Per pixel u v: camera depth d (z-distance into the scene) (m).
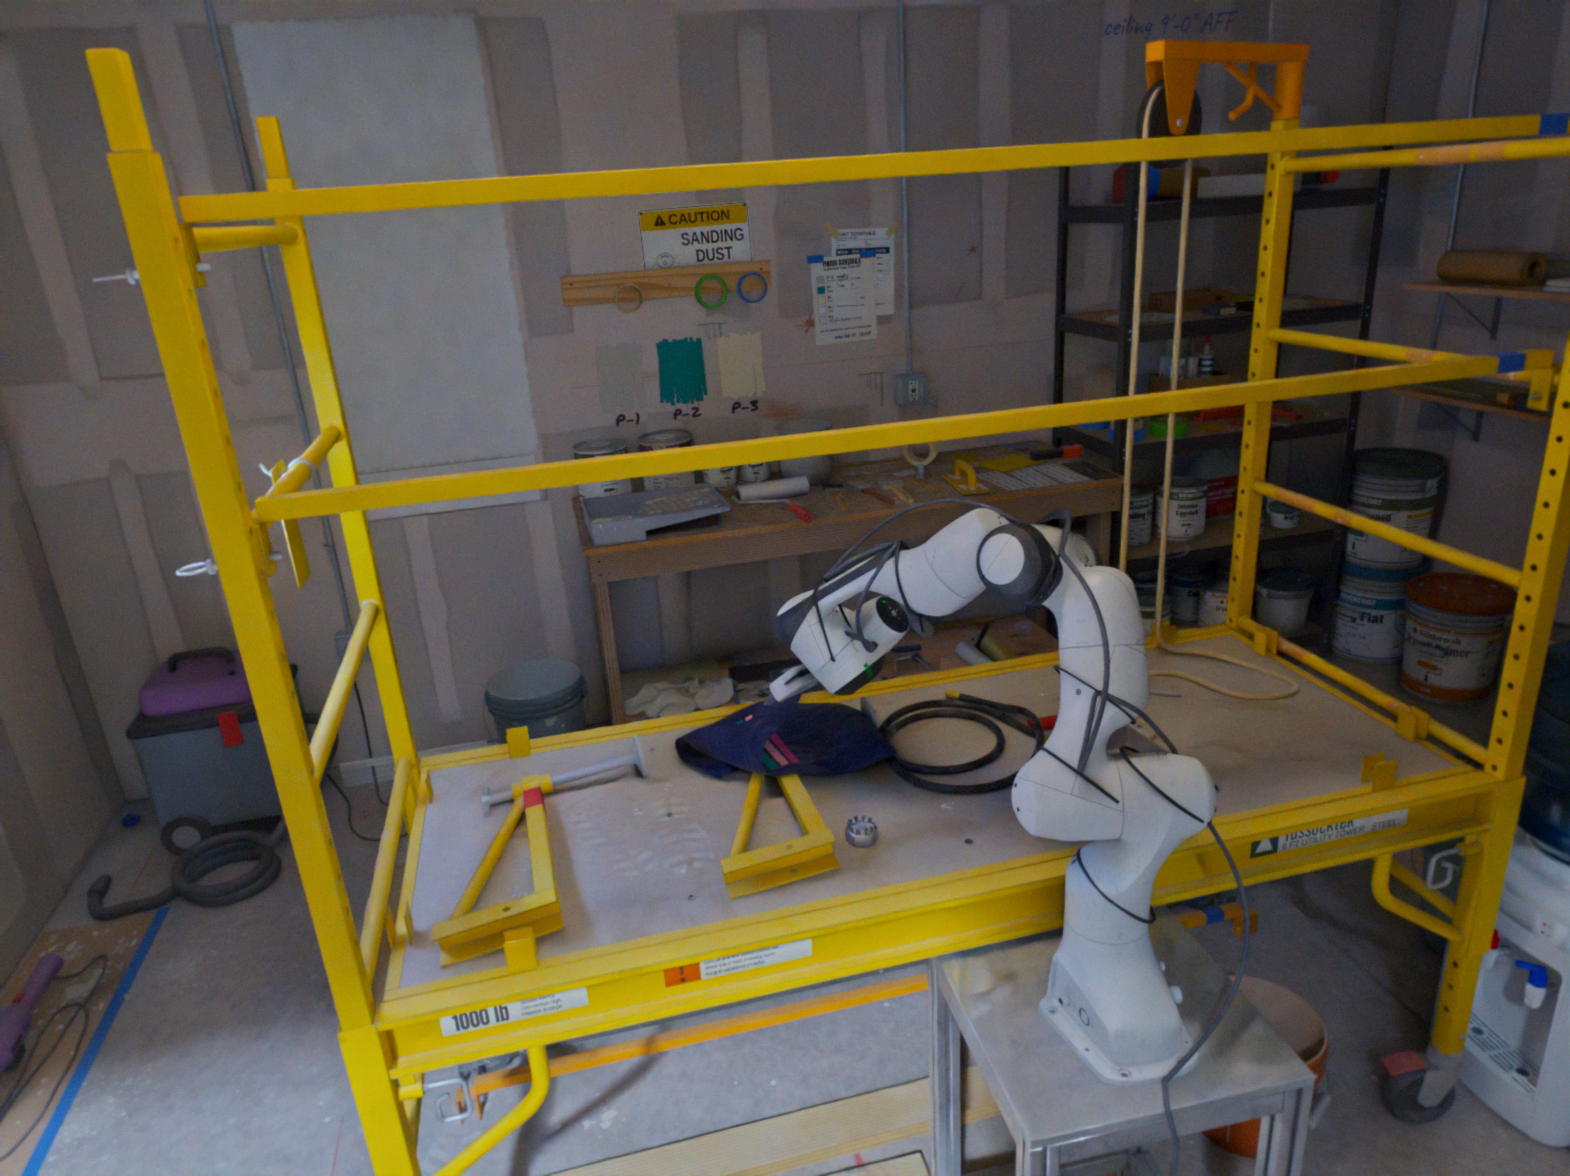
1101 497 3.286
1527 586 1.638
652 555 2.996
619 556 2.973
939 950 1.563
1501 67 3.286
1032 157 1.259
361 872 3.022
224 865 3.101
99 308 2.991
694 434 3.524
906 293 3.521
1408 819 1.759
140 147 1.002
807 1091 2.177
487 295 3.224
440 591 3.491
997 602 4.019
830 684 1.672
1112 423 3.486
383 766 3.499
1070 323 3.601
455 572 3.483
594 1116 2.152
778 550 3.084
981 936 1.595
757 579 3.751
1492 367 1.520
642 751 2.017
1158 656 2.266
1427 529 3.680
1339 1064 2.154
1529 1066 2.010
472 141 3.077
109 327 3.012
